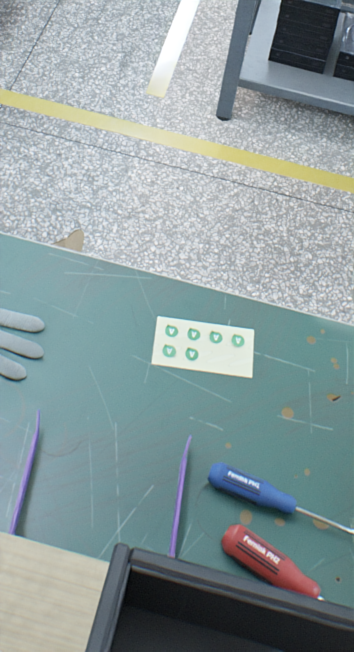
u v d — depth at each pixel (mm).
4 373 1061
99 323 1130
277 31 2449
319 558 968
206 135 2510
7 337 1092
